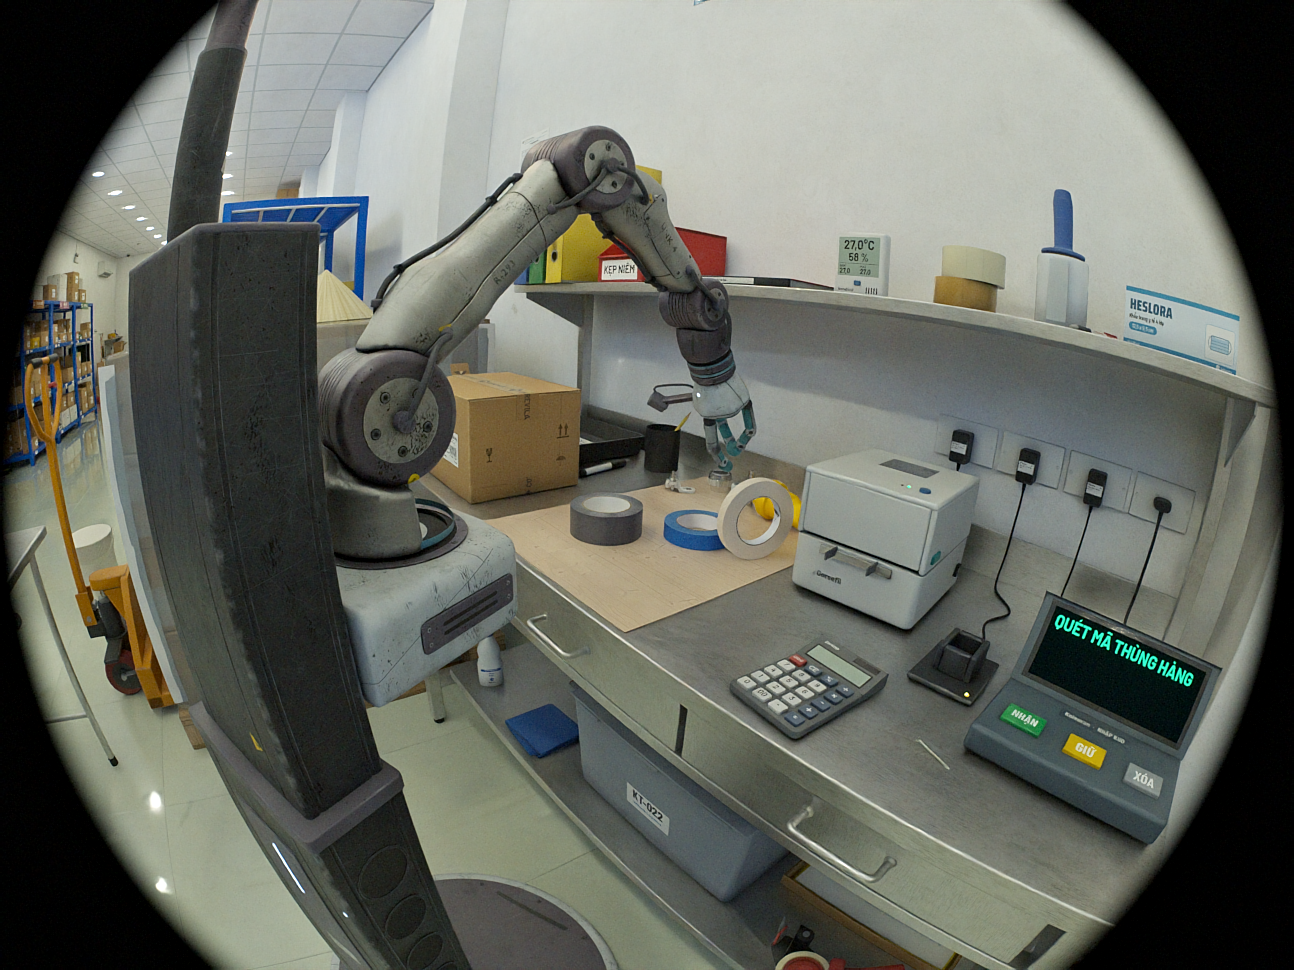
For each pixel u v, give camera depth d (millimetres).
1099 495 673
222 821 1023
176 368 220
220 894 803
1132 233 566
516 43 1815
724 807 858
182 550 274
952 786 422
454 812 1290
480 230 437
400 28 2752
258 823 353
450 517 506
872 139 898
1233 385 349
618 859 1005
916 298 918
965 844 352
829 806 489
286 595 282
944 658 583
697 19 1133
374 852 342
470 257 429
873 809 413
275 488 267
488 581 449
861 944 764
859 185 950
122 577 1311
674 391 1456
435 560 424
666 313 674
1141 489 633
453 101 1884
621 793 1097
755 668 622
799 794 519
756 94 1072
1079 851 306
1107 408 673
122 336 9299
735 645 667
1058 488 764
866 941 769
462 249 429
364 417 376
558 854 1202
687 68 1203
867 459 825
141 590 1090
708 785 631
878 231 945
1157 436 605
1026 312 758
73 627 1539
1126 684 413
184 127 284
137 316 254
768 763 508
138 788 984
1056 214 572
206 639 293
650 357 1506
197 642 312
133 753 1098
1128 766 343
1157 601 600
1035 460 759
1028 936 301
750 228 1178
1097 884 263
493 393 1076
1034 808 372
